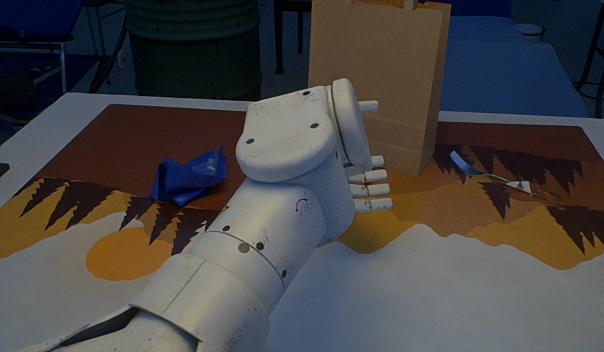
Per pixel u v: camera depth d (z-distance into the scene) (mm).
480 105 1515
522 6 4756
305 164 416
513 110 1499
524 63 1561
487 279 736
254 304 369
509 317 677
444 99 1534
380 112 948
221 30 2246
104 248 796
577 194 910
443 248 792
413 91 906
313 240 440
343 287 724
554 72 1550
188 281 367
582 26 4241
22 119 1832
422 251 787
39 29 2197
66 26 2202
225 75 2346
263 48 3835
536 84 1531
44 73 2360
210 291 359
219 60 2301
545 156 1020
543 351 632
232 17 2258
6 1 2300
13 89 2036
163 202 897
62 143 1076
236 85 2402
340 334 656
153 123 1148
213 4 2186
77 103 1240
